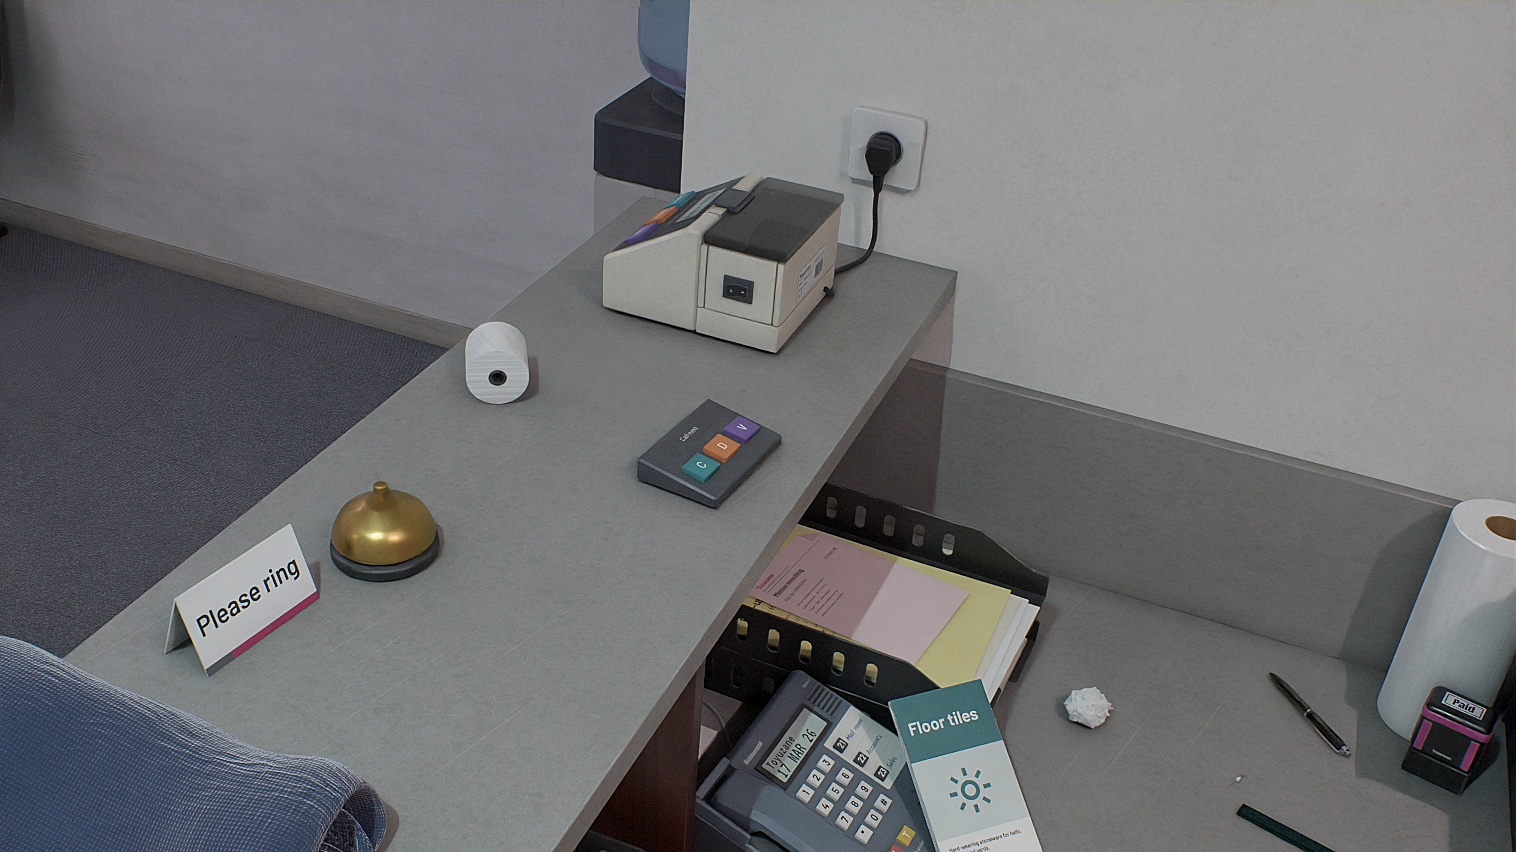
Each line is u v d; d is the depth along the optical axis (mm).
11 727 917
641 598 1172
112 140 3786
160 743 922
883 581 1671
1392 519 1625
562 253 3407
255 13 3419
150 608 1122
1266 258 1561
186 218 3816
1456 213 1466
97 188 3889
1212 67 1490
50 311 3687
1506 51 1380
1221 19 1465
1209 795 1535
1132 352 1672
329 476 1282
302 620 1123
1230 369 1636
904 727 1435
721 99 1719
